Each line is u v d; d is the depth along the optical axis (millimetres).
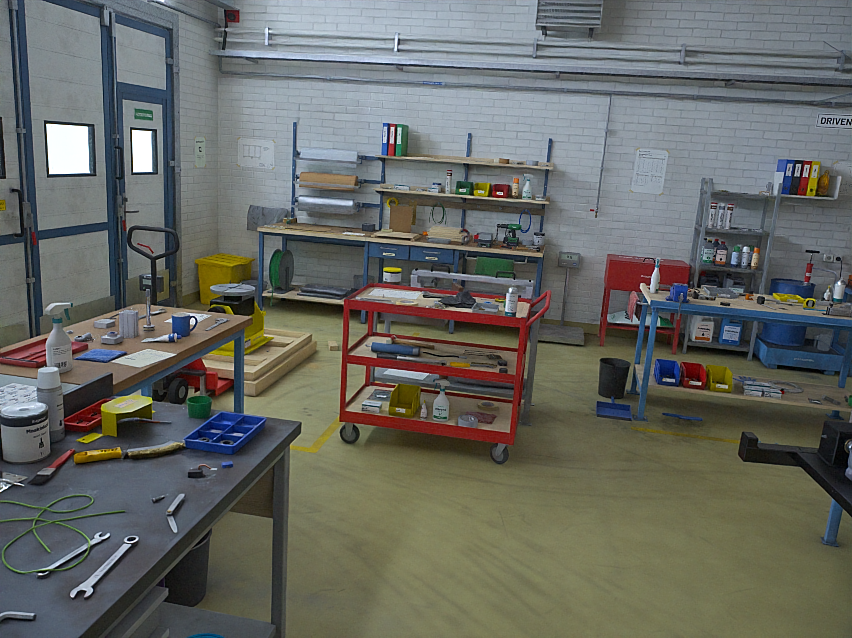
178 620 2333
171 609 2385
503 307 4261
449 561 3135
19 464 1832
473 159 7336
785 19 6556
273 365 5337
